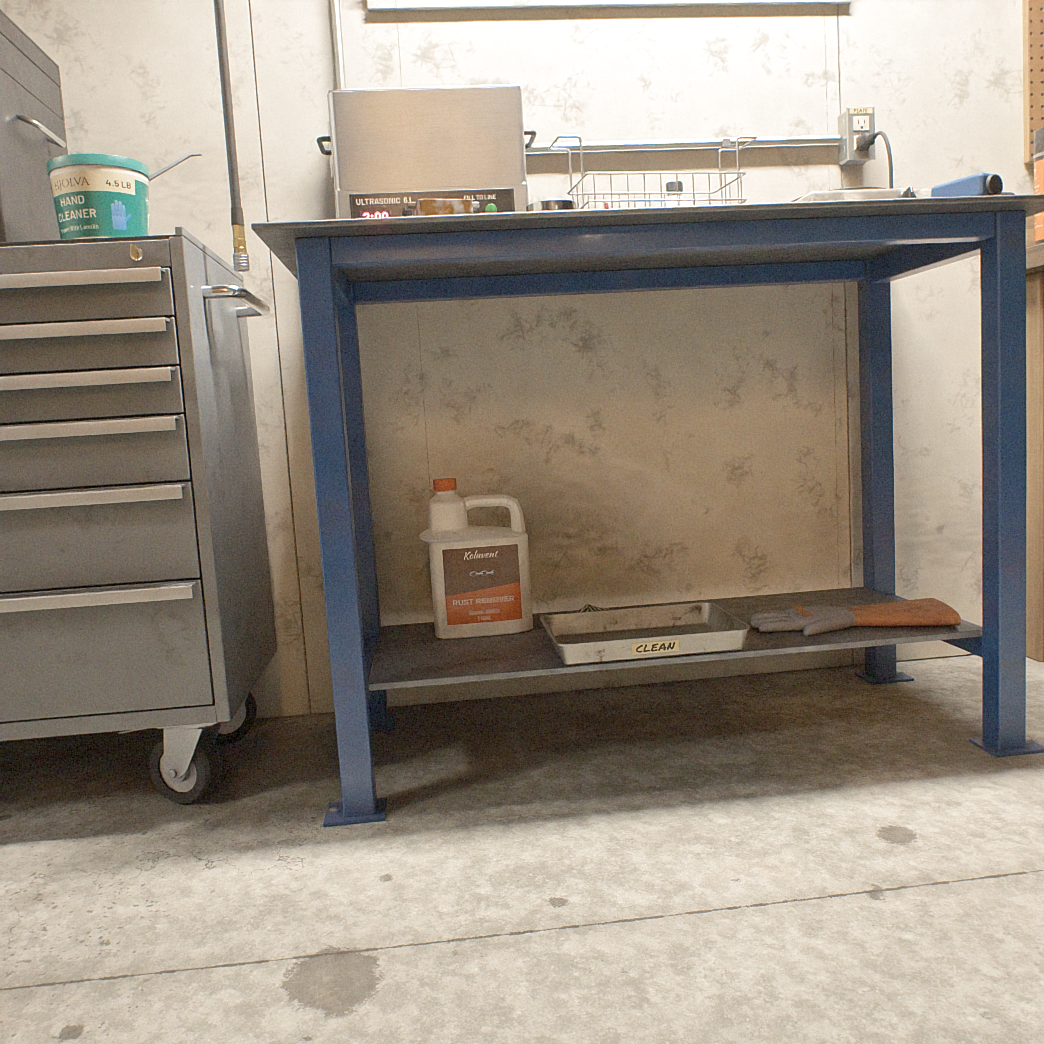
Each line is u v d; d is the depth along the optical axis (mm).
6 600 1355
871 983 943
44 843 1398
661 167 1910
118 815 1488
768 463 2001
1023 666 1509
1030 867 1152
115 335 1360
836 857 1211
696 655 1502
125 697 1417
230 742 1796
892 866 1178
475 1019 926
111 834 1417
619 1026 902
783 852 1234
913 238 1419
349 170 1527
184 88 1798
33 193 1547
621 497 1975
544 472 1952
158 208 1817
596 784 1501
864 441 1919
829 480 2020
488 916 1119
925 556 2062
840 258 1825
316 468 1357
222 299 1600
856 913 1075
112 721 1423
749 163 1928
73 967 1059
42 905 1207
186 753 1481
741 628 1537
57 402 1361
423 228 1316
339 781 1580
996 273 1438
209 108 1807
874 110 1944
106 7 1768
